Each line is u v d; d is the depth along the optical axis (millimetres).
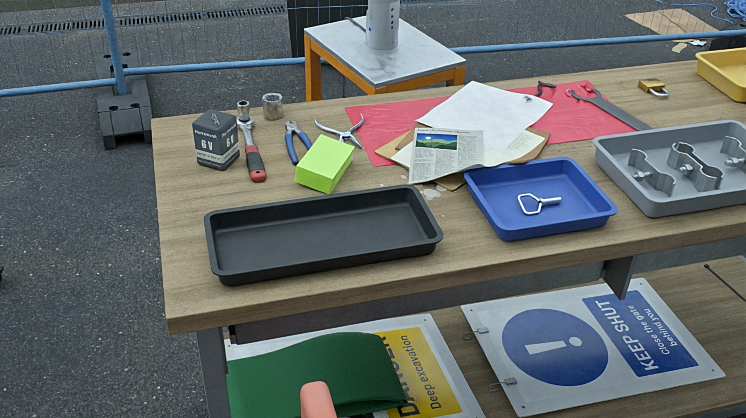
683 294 2217
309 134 1630
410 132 1627
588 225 1367
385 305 1441
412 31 2295
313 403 893
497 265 1298
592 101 1769
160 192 1441
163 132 1623
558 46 3765
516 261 1305
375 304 1432
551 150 1599
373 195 1395
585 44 3788
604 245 1342
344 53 2156
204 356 1294
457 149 1566
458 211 1414
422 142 1586
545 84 1799
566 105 1760
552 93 1808
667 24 4454
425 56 2152
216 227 1338
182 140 1598
